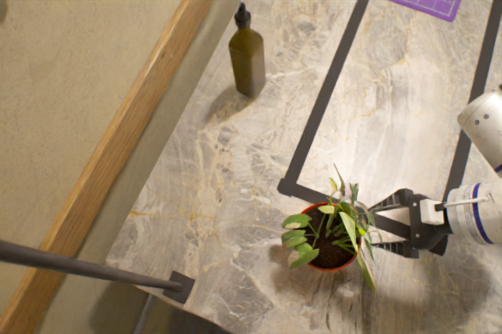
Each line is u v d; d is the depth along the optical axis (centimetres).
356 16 119.0
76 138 83.7
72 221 89.3
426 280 93.0
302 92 111.5
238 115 110.1
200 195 102.9
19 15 59.5
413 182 101.1
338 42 116.3
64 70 73.2
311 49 116.0
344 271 94.7
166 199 103.1
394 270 94.2
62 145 80.3
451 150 103.4
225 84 113.7
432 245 69.6
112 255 99.0
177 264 97.4
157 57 99.1
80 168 88.9
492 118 67.2
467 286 92.0
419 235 69.3
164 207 102.4
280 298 93.4
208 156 106.5
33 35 63.4
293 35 118.0
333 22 118.7
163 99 115.0
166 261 97.8
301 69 113.9
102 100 87.6
